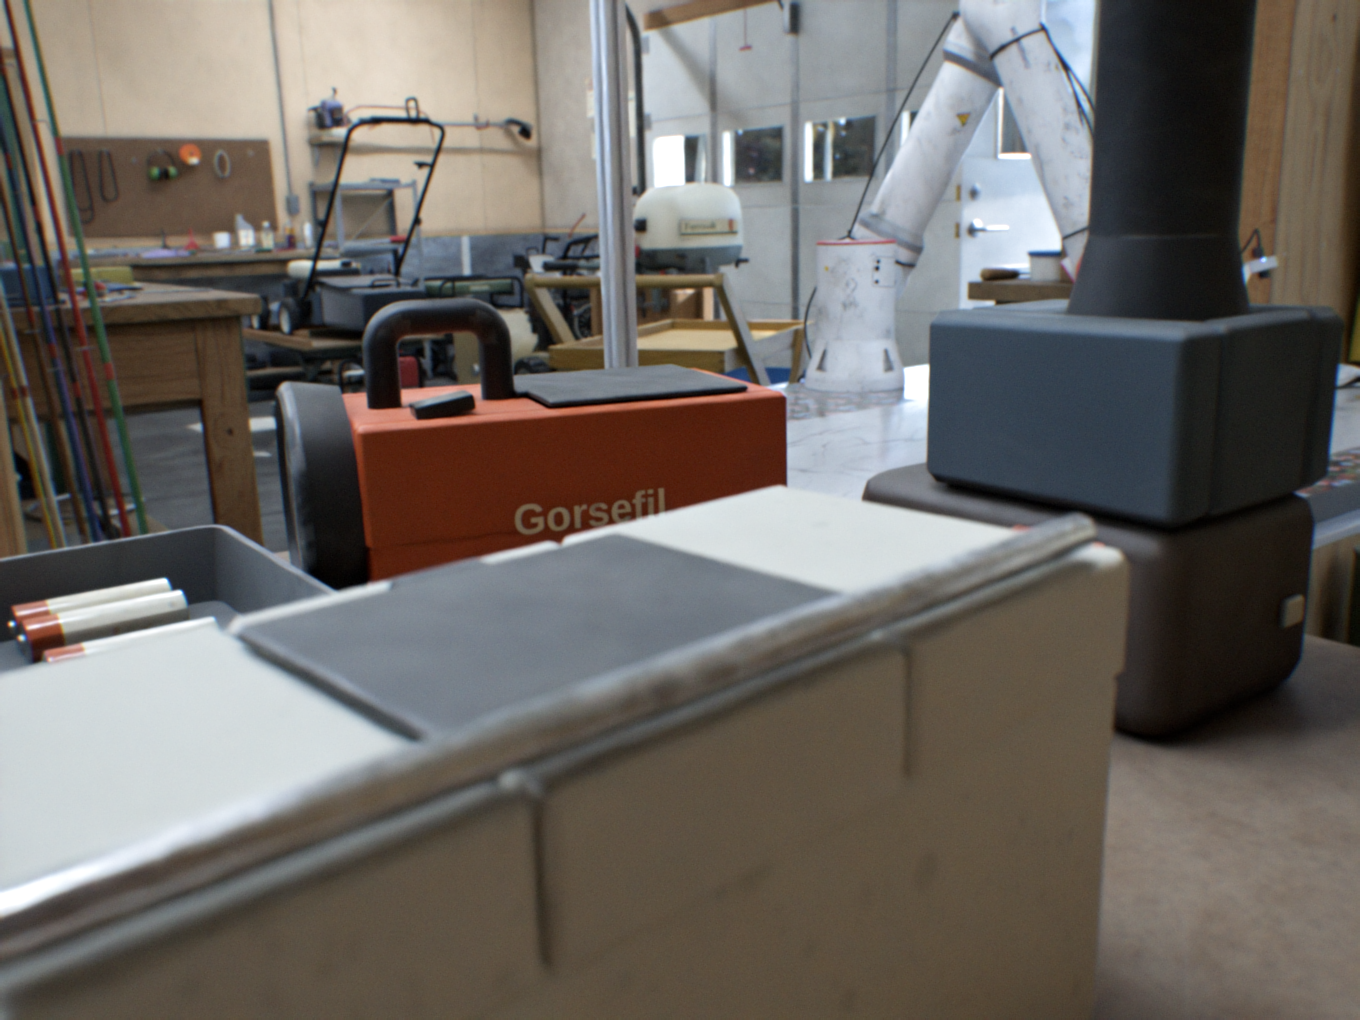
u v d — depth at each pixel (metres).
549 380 0.457
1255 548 0.321
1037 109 1.638
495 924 0.112
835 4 6.174
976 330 0.335
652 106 7.522
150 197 7.304
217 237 7.404
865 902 0.153
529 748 0.114
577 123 8.359
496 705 0.127
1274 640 0.336
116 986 0.089
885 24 5.934
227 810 0.097
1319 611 2.415
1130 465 0.303
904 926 0.160
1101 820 0.194
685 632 0.147
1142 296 0.314
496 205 8.673
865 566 0.183
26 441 2.147
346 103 7.908
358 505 0.386
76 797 0.115
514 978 0.115
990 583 0.165
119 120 7.131
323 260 6.008
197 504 4.692
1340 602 2.465
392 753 0.107
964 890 0.169
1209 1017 0.210
